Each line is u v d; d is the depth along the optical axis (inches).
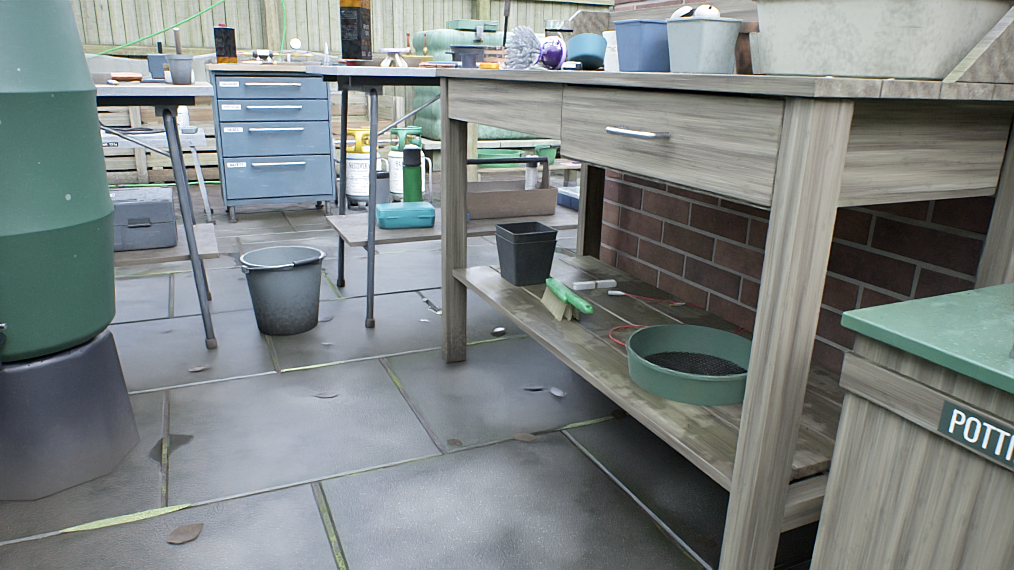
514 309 65.98
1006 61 34.18
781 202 32.41
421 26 259.85
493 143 238.09
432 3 258.98
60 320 52.77
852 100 30.95
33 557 48.18
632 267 85.03
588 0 282.67
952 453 27.87
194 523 52.44
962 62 33.62
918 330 29.05
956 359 26.53
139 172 194.69
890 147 35.38
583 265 81.52
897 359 29.75
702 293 73.49
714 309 72.02
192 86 74.54
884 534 31.25
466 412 70.70
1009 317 30.92
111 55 221.53
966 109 37.03
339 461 61.34
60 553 48.69
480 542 51.25
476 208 104.12
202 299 83.06
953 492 27.99
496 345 88.11
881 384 30.17
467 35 227.64
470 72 64.64
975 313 31.36
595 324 62.56
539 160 110.23
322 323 94.19
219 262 121.95
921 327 29.41
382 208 96.94
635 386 50.36
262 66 144.48
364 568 48.25
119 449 60.28
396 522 53.27
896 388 29.51
